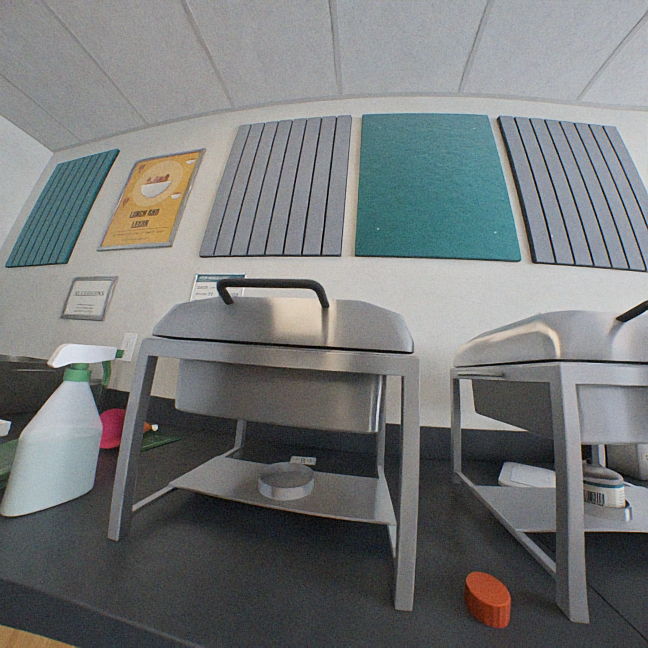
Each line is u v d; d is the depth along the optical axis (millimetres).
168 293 828
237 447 506
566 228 712
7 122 1029
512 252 709
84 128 1109
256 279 249
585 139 800
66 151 1226
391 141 881
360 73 895
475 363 401
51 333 855
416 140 870
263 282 247
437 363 666
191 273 839
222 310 283
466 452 584
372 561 239
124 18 688
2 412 509
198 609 162
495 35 702
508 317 676
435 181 808
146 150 1086
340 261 783
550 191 752
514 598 185
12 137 1053
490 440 585
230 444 588
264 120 1027
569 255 686
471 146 837
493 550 254
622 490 267
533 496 333
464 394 636
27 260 975
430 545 267
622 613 166
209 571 203
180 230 901
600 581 195
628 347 214
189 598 170
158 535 239
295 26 737
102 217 992
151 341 272
